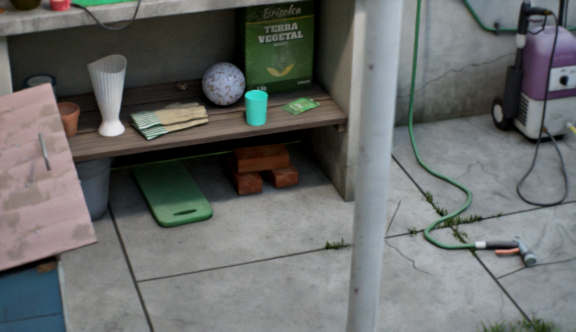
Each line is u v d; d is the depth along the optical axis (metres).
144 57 3.642
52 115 2.598
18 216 2.222
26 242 2.139
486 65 4.141
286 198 3.658
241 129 3.388
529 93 3.918
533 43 3.871
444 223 3.523
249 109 3.386
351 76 3.393
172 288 3.187
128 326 3.016
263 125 3.415
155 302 3.122
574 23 4.182
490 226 3.517
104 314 3.063
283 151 3.722
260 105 3.373
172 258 3.326
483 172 3.839
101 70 3.307
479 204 3.641
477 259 3.354
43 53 3.507
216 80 3.443
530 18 3.764
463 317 3.077
